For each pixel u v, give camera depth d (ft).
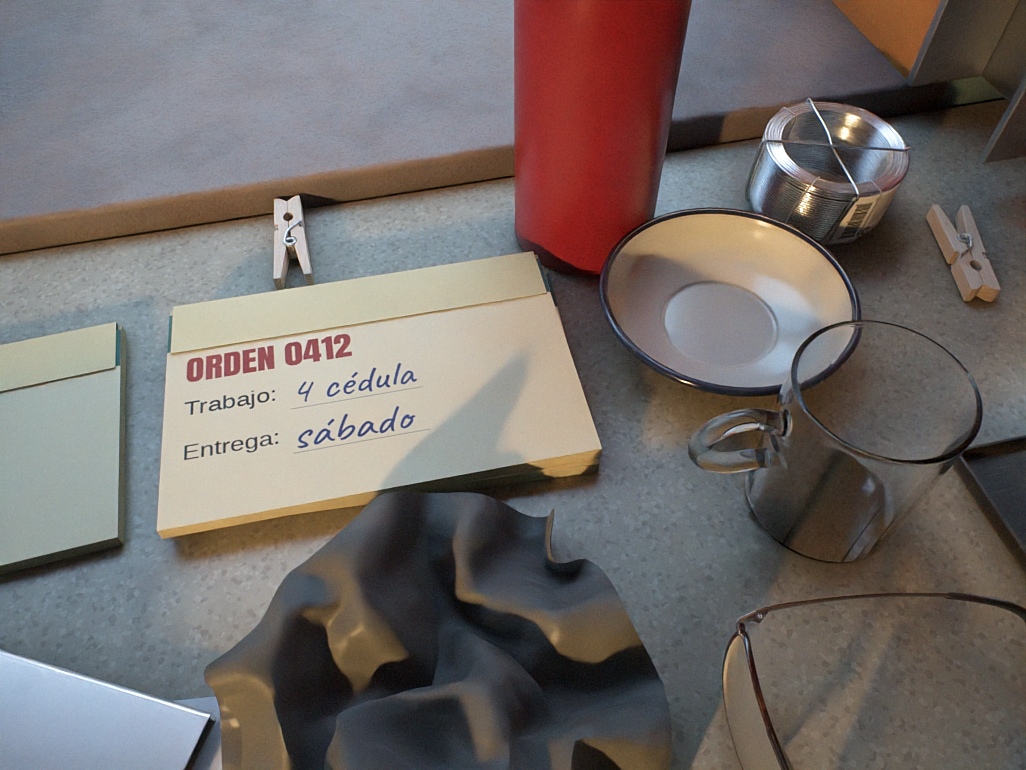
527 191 1.345
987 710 0.969
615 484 1.167
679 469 1.181
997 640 1.021
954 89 1.697
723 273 1.400
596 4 1.036
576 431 1.165
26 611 1.065
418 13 1.869
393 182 1.561
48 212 1.459
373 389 1.216
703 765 0.936
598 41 1.075
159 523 1.085
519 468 1.143
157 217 1.506
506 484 1.167
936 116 1.700
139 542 1.123
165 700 0.966
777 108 1.631
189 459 1.145
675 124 1.605
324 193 1.546
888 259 1.442
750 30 1.799
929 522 1.123
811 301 1.337
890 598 1.056
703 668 1.004
